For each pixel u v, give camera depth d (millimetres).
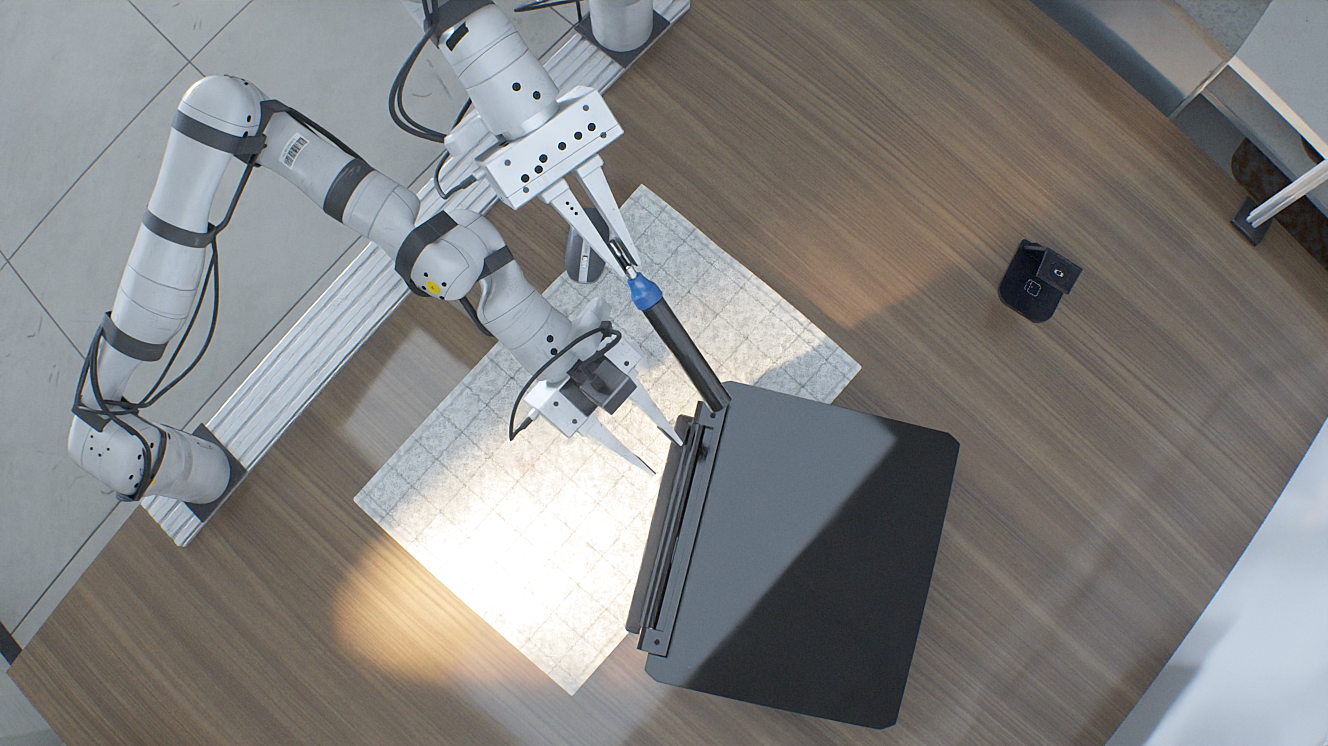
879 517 1433
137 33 2565
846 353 1627
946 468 1444
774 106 1707
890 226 1668
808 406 1460
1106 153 1692
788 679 1396
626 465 1597
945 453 1448
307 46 2546
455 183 1653
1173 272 1653
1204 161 1690
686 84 1714
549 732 1528
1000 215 1671
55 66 2552
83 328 2415
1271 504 1579
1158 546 1570
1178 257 1658
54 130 2516
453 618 1560
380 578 1571
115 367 1244
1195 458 1595
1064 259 1495
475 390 1619
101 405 1225
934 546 1426
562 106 1070
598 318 1286
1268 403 1611
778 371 1622
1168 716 1395
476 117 1073
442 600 1565
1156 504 1583
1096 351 1629
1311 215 1864
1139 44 1716
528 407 1614
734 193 1679
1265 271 1653
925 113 1704
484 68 1018
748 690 1393
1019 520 1581
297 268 2438
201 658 1547
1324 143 1485
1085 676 1534
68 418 2374
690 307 1641
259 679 1541
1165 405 1612
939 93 1711
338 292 1628
